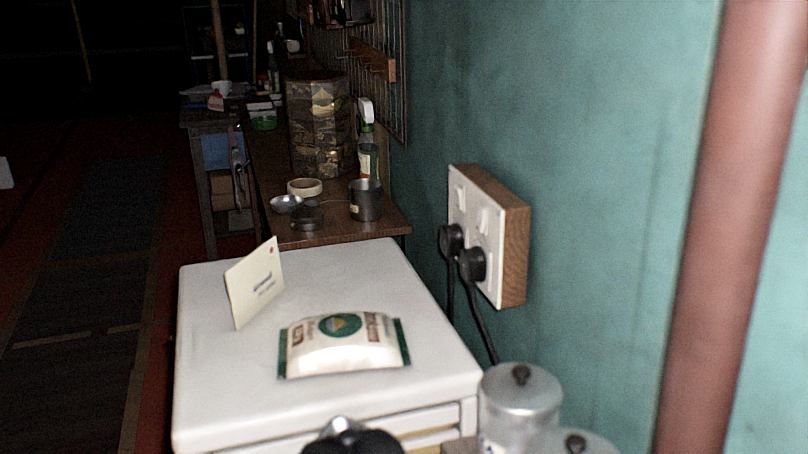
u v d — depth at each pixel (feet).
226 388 3.104
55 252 11.484
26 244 11.822
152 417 7.463
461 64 3.804
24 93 23.569
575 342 2.916
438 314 3.666
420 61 4.537
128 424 7.359
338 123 6.256
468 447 2.854
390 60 4.860
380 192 5.362
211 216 10.221
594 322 2.736
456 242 3.562
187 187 14.378
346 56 6.605
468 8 3.598
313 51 8.917
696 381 2.073
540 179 3.035
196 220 12.671
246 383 3.135
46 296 10.066
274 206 5.498
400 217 5.459
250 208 11.359
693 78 1.995
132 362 8.437
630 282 2.448
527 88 3.044
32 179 15.052
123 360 8.483
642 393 2.470
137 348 8.719
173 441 2.850
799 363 1.757
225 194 11.253
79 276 10.641
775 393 1.850
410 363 3.201
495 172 3.528
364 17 5.286
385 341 3.225
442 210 4.492
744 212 1.825
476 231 3.394
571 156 2.740
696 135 2.021
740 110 1.749
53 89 24.140
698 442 2.142
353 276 4.099
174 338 3.910
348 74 6.644
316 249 4.467
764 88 1.698
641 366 2.452
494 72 3.375
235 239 11.829
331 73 6.334
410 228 5.295
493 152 3.519
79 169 15.654
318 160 6.290
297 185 6.137
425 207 4.874
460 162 4.029
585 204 2.682
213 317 3.690
